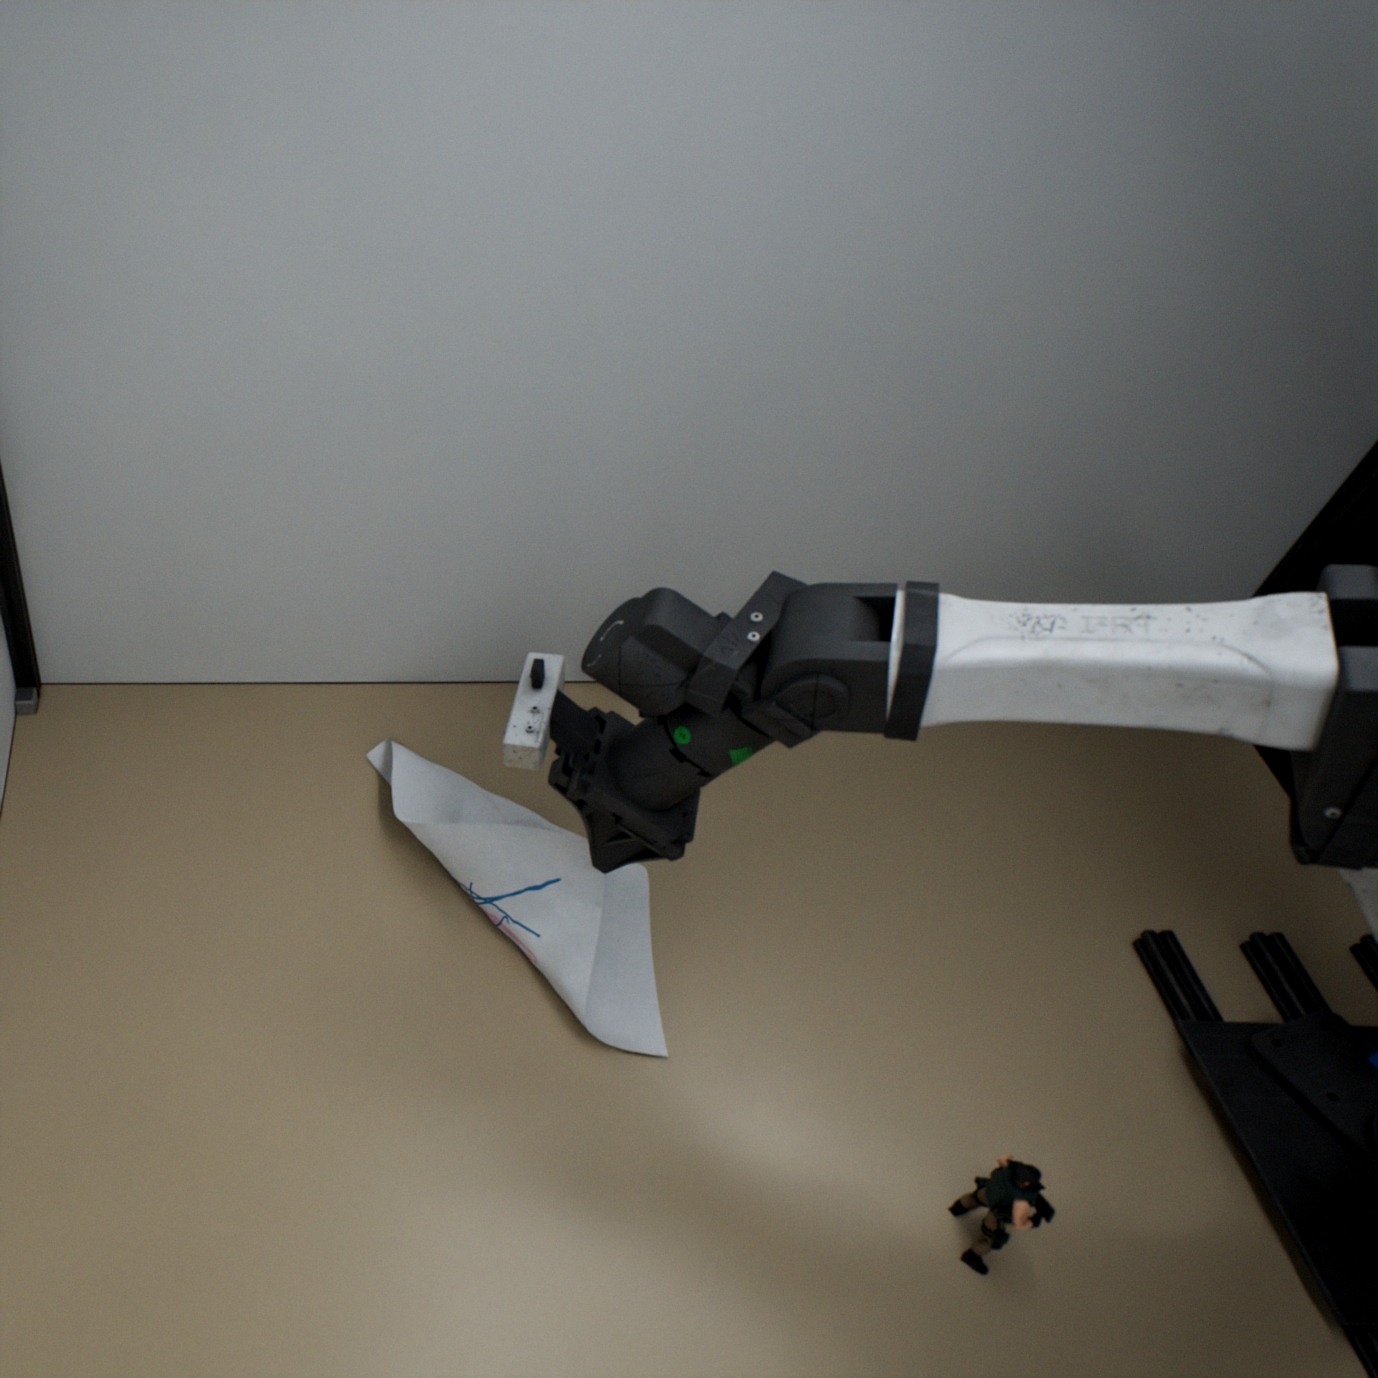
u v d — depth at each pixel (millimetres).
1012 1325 874
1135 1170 938
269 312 955
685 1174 935
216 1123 961
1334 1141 925
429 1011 1017
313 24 814
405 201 894
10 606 1153
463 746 1189
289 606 1170
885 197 894
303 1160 943
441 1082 979
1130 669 707
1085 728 1192
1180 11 816
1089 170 884
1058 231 914
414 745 1191
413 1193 927
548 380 995
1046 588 1148
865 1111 964
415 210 898
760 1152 945
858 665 752
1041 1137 953
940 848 1111
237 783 1166
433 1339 867
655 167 878
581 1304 880
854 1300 883
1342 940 1053
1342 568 701
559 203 895
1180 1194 928
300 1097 973
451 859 1055
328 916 1074
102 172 882
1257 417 1023
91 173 882
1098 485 1068
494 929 1064
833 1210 919
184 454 1048
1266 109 858
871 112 854
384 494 1075
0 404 1016
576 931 998
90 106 851
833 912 1071
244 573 1141
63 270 933
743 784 1156
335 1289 887
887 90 845
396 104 848
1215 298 951
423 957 1048
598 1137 952
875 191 891
